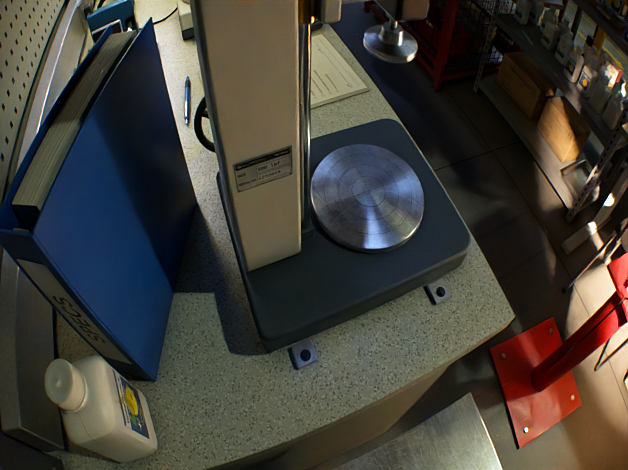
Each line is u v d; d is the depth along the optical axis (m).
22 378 0.315
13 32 0.477
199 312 0.514
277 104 0.325
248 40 0.270
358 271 0.498
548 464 1.122
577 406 1.219
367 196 0.547
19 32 0.506
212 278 0.541
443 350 0.488
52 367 0.280
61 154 0.271
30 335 0.366
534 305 1.492
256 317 0.465
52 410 0.362
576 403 1.226
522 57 2.002
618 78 1.908
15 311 0.344
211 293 0.529
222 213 0.599
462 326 0.505
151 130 0.416
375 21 2.651
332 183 0.558
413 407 1.298
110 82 0.309
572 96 1.464
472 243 0.575
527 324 1.448
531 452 1.161
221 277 0.542
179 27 0.914
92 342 0.377
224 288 0.534
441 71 2.111
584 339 0.974
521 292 1.527
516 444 1.188
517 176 1.881
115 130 0.333
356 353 0.488
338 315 0.474
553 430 1.194
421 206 0.539
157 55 0.402
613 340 1.367
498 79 2.137
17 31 0.496
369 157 0.585
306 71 0.323
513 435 1.209
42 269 0.254
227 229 0.584
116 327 0.356
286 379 0.470
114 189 0.343
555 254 1.627
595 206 1.796
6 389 0.293
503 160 1.937
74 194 0.273
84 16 0.842
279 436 0.433
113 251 0.349
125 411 0.347
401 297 0.529
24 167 0.260
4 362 0.309
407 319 0.512
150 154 0.421
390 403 0.677
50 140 0.280
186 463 0.408
